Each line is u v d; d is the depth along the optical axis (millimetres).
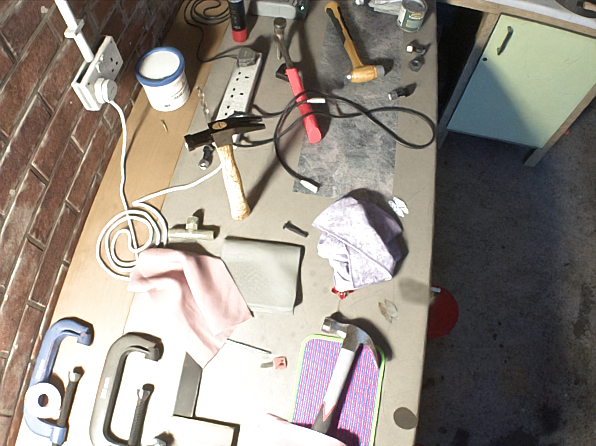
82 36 772
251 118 688
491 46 1477
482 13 1609
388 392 806
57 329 837
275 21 1042
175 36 1202
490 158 2134
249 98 1071
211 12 1244
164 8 1155
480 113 1822
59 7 694
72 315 869
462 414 1633
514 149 2159
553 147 2168
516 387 1669
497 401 1649
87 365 826
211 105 1091
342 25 1167
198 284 871
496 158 2134
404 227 949
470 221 1988
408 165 1015
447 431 1607
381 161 1018
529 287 1850
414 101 1095
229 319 851
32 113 709
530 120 1781
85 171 929
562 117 1709
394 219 945
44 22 684
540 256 1911
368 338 822
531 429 1593
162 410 792
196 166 1016
